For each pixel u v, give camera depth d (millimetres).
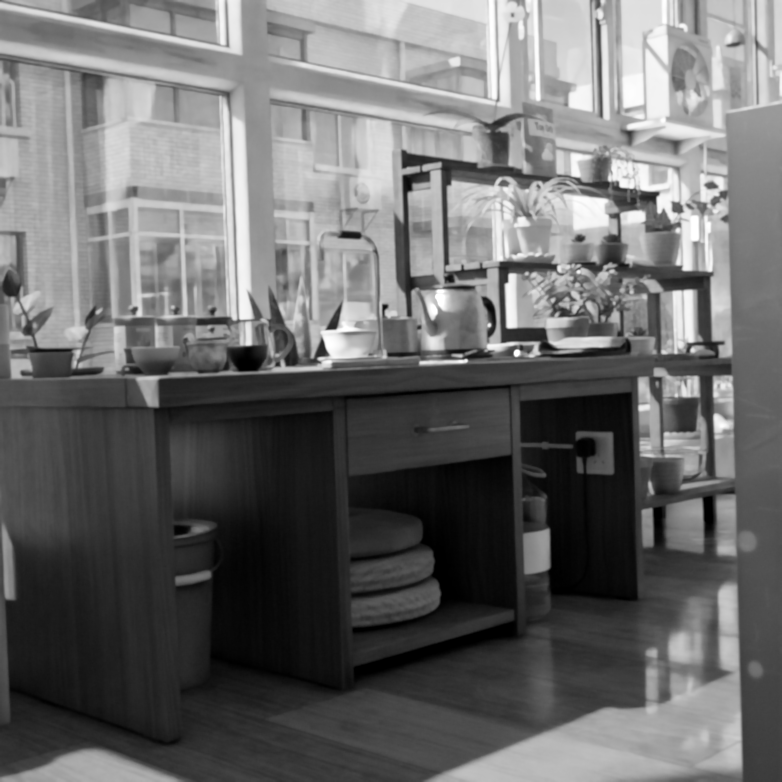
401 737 1554
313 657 1816
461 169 2815
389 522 2045
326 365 1749
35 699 1789
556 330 2664
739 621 716
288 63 3057
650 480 2971
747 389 706
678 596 2370
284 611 1859
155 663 1560
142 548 1569
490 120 3622
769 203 691
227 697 1766
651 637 2044
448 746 1512
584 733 1546
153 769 1463
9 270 2324
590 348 2263
